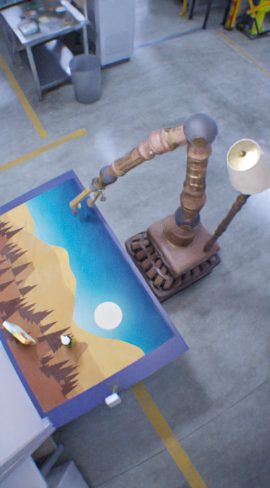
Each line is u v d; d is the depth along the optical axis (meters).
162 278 2.111
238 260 2.596
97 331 1.595
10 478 1.297
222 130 3.133
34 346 1.555
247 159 0.995
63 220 1.826
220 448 2.031
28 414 1.298
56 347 1.558
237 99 3.332
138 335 1.592
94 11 2.784
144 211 2.747
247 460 1.989
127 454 2.014
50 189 1.903
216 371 2.255
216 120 3.185
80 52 3.596
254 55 3.707
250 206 2.796
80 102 3.223
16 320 1.602
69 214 1.842
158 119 3.160
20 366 1.513
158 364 1.539
